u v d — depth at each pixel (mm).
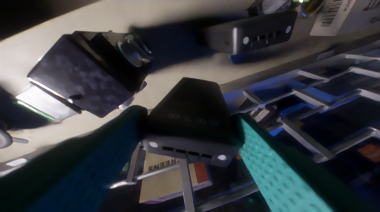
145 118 68
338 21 199
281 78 266
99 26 155
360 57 249
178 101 94
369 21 207
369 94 162
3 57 143
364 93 167
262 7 171
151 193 194
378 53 323
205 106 94
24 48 144
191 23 186
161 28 179
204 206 111
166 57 214
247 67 277
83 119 252
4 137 179
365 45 267
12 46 139
